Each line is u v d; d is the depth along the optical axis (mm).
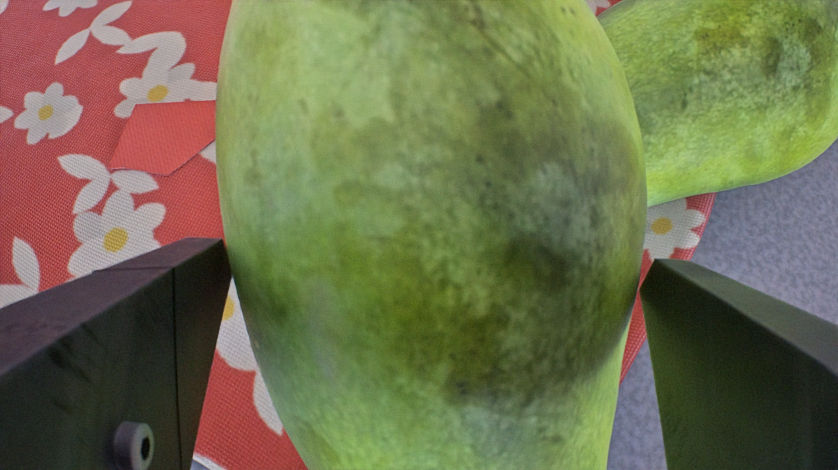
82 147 215
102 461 66
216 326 110
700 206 216
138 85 227
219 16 242
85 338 63
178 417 91
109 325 69
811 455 59
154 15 241
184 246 104
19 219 203
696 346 92
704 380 88
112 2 244
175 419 90
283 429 180
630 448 182
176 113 220
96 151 215
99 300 71
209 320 106
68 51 233
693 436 90
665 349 104
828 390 58
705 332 89
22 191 207
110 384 69
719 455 80
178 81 228
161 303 85
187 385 95
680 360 97
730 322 81
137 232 203
